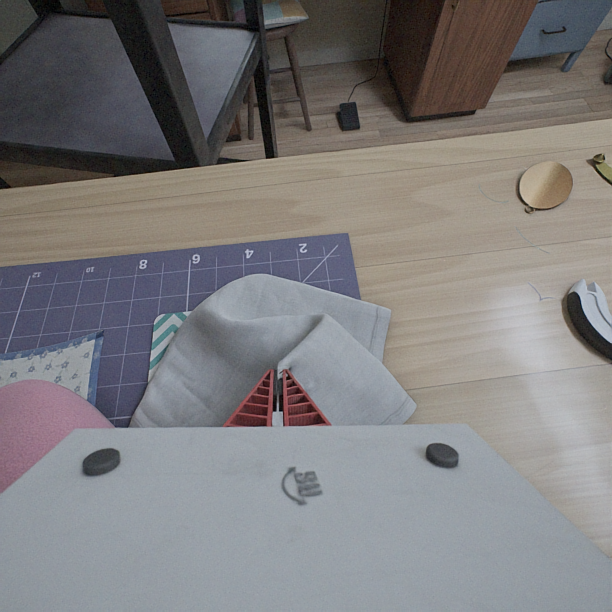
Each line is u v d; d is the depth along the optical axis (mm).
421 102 1593
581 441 238
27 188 367
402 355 270
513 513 52
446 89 1547
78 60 885
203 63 863
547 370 261
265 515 51
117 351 276
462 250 312
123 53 895
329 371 206
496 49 1420
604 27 2020
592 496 224
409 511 52
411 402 245
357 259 312
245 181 361
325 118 1772
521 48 1705
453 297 291
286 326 254
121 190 361
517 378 259
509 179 349
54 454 64
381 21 1845
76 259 323
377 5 1778
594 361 263
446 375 262
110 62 877
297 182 357
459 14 1289
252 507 52
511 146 371
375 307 276
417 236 321
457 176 354
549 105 1754
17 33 1293
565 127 381
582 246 310
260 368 249
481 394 255
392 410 236
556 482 228
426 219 330
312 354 201
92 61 882
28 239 336
